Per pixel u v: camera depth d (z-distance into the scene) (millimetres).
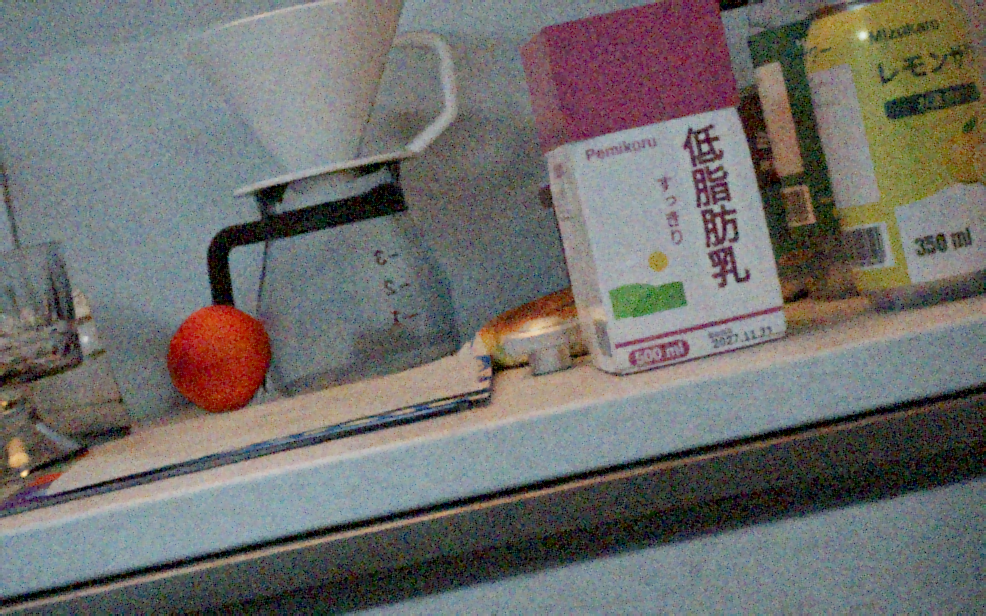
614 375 664
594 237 651
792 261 815
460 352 816
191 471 657
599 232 651
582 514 593
